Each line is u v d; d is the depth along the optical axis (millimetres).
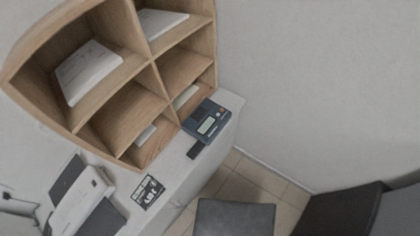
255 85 588
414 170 244
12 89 96
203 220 668
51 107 202
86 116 234
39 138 372
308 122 543
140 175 496
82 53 325
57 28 121
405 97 204
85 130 315
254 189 1106
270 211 670
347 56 282
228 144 944
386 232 223
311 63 371
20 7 140
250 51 479
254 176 1160
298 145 692
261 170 1181
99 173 452
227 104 633
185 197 743
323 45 310
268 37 399
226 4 389
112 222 373
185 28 357
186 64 514
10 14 122
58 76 287
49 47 288
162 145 536
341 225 492
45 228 306
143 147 534
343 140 473
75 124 225
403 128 246
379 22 167
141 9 472
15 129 268
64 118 234
